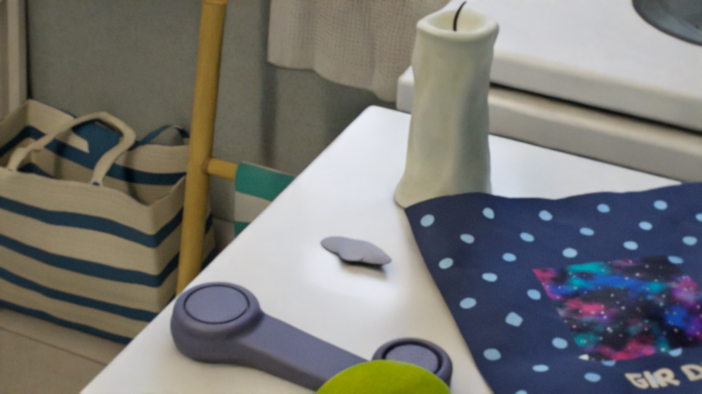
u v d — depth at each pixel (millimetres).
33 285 2066
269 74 2001
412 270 696
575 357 631
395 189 754
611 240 722
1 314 2135
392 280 688
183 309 628
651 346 643
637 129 840
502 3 933
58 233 1982
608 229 731
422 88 712
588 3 938
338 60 1716
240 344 618
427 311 666
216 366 623
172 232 1968
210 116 1827
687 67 853
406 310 666
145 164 2068
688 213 749
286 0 1710
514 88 884
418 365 586
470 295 664
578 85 850
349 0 1672
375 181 774
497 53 867
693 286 679
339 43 1705
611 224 736
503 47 870
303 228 728
